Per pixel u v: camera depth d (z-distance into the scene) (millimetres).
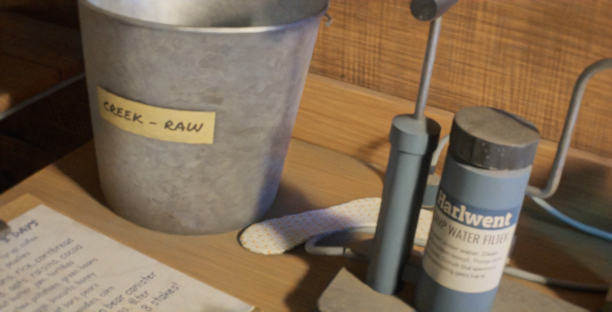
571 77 934
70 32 1193
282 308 774
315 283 816
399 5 990
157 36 732
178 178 817
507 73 966
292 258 850
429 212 958
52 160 1344
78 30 1214
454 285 710
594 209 958
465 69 986
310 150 1073
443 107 1018
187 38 731
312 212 928
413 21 991
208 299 766
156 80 758
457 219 686
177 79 754
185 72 750
